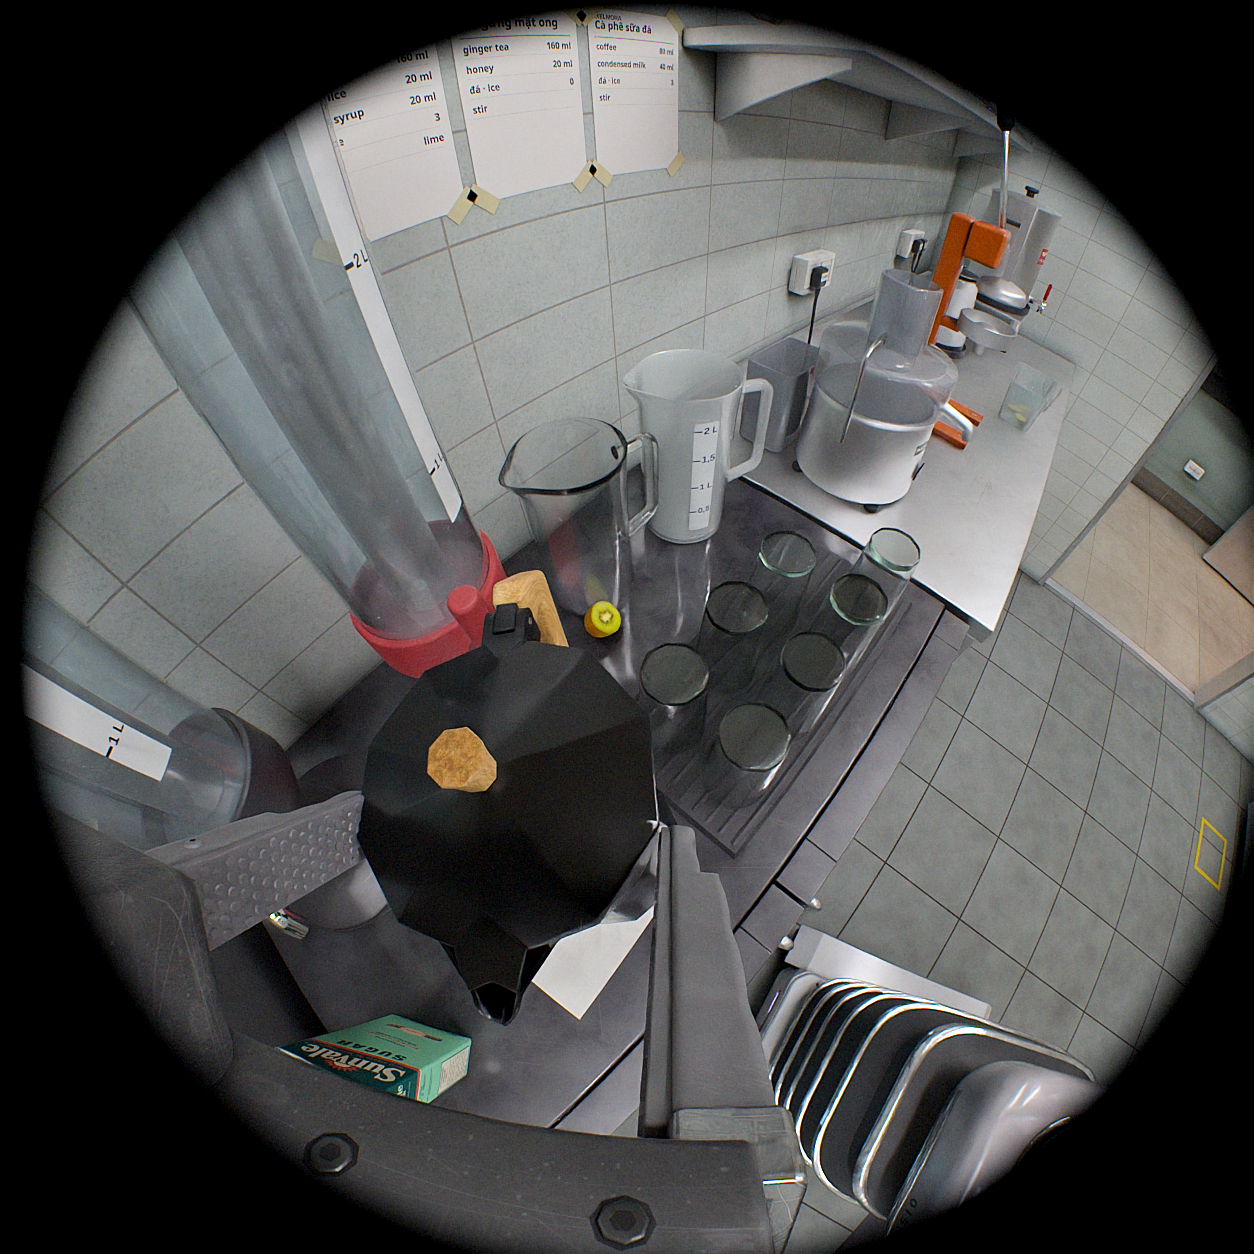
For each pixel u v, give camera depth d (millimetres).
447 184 290
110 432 207
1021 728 1426
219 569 340
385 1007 365
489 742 147
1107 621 1657
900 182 794
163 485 262
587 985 387
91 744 153
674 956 75
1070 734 1401
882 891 1191
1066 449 1343
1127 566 1837
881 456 617
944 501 720
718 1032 55
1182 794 1229
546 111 292
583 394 581
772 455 772
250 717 443
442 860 133
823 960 980
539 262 410
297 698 489
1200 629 1630
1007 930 1091
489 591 351
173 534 288
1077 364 1127
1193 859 1094
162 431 241
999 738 1412
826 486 699
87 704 152
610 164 377
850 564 634
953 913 1138
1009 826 1256
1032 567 1750
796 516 694
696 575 635
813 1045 686
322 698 522
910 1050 509
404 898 131
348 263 151
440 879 131
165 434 244
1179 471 1919
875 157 668
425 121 237
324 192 123
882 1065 523
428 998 374
